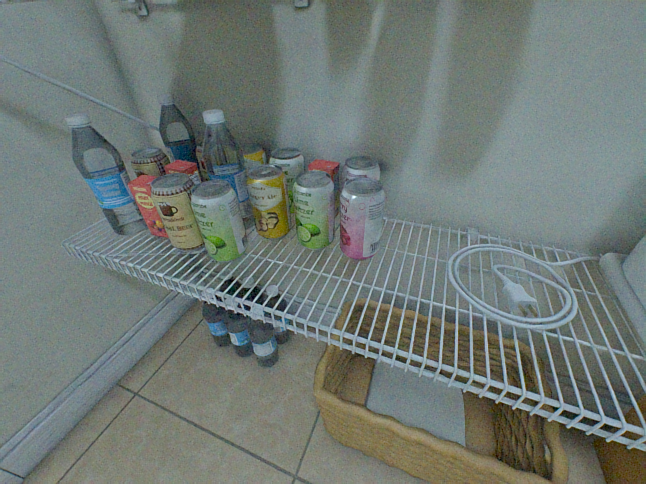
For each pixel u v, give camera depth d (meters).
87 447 0.630
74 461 0.610
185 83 0.570
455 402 0.642
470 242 0.531
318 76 0.468
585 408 0.652
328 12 0.413
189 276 0.921
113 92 0.605
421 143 0.468
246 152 0.522
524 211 0.469
